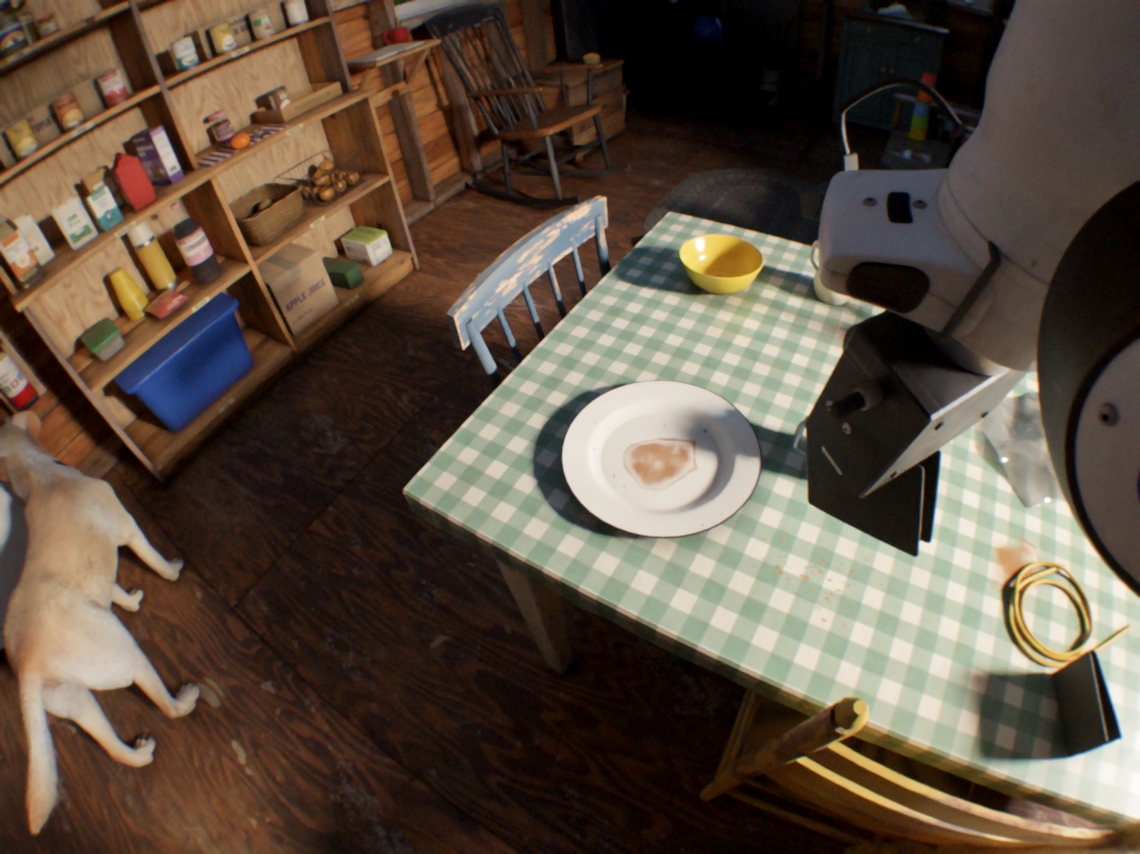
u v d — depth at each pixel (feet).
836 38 11.666
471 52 9.649
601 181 10.045
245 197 6.516
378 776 3.641
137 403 6.252
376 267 8.021
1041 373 0.329
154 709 3.972
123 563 5.104
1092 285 0.254
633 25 12.952
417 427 6.115
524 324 7.190
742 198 9.167
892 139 7.826
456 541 5.072
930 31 9.008
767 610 1.896
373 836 3.319
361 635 4.477
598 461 2.418
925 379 0.704
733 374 2.732
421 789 3.569
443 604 4.641
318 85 6.541
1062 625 1.622
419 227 9.476
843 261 0.640
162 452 5.789
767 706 2.522
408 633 4.472
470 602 4.637
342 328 7.593
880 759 2.233
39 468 3.615
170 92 5.142
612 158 10.816
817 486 1.275
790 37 11.872
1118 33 0.275
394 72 8.042
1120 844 0.865
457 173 10.688
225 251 6.107
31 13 3.197
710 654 1.821
